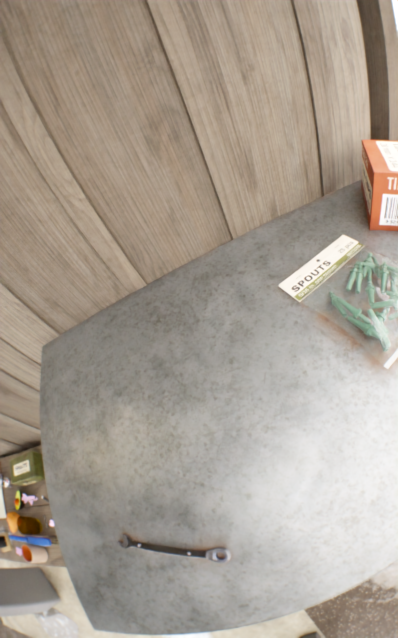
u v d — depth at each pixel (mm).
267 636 365
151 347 406
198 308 438
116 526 209
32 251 364
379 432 235
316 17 289
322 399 285
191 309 440
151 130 345
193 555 174
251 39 296
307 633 341
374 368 290
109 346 429
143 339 421
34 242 357
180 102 333
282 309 393
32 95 220
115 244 433
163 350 396
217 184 450
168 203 440
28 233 342
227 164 433
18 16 122
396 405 249
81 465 278
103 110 290
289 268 446
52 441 311
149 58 266
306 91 396
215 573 157
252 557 168
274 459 250
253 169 468
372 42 377
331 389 290
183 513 219
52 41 181
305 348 339
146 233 457
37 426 666
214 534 196
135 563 168
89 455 289
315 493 209
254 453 260
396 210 402
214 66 312
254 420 290
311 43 322
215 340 386
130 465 273
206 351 376
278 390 309
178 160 397
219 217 506
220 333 392
